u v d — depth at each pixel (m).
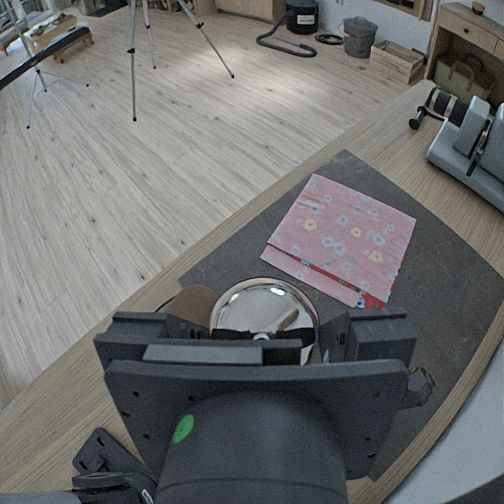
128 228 1.447
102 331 0.399
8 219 1.594
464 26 1.136
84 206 1.549
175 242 1.385
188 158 1.624
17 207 1.630
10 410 0.346
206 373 0.095
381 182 0.472
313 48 2.087
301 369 0.095
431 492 0.223
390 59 1.800
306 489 0.064
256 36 2.335
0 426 0.333
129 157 1.685
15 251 1.468
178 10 2.956
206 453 0.075
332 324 0.161
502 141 0.360
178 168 1.596
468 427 0.272
